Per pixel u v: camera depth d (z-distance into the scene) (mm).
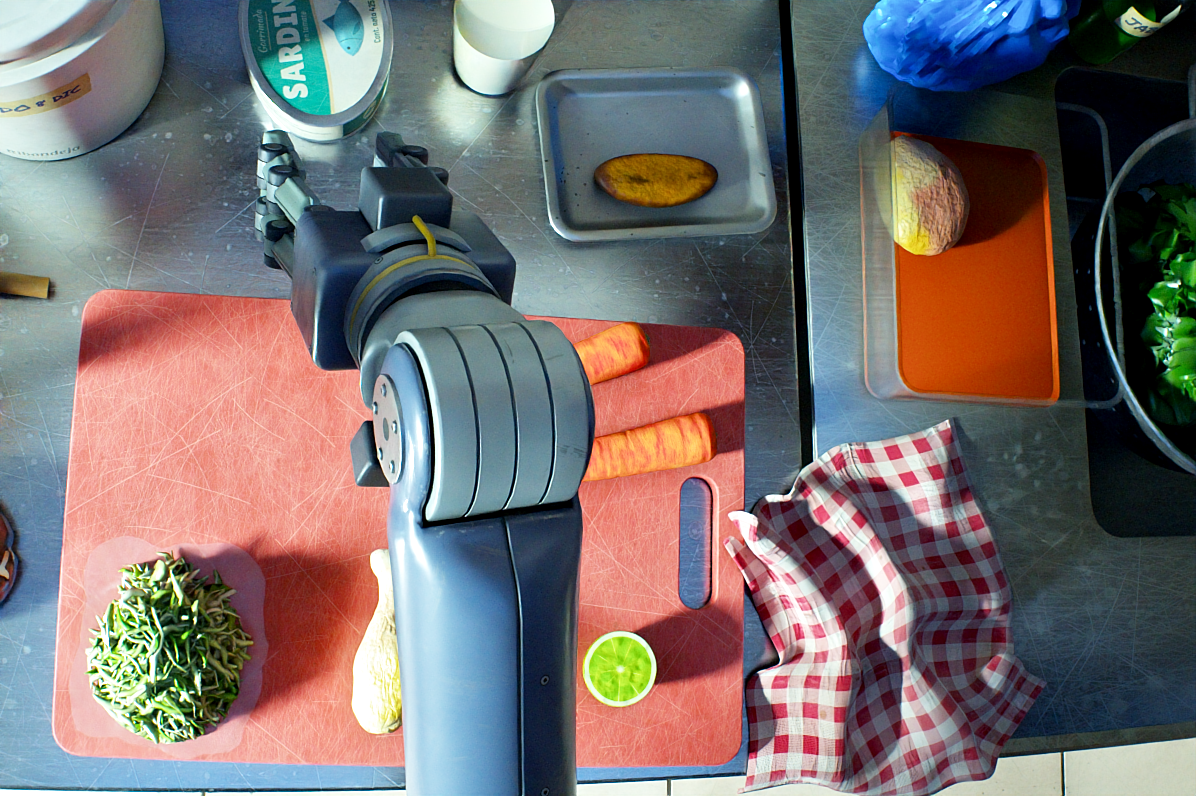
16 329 741
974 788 1757
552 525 415
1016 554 853
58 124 698
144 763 714
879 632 796
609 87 844
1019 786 1772
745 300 843
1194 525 1229
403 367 391
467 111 825
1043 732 835
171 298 752
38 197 757
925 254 855
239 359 754
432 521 404
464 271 458
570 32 851
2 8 558
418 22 829
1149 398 934
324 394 761
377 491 758
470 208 814
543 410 392
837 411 843
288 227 557
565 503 429
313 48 778
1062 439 876
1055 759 1791
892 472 838
